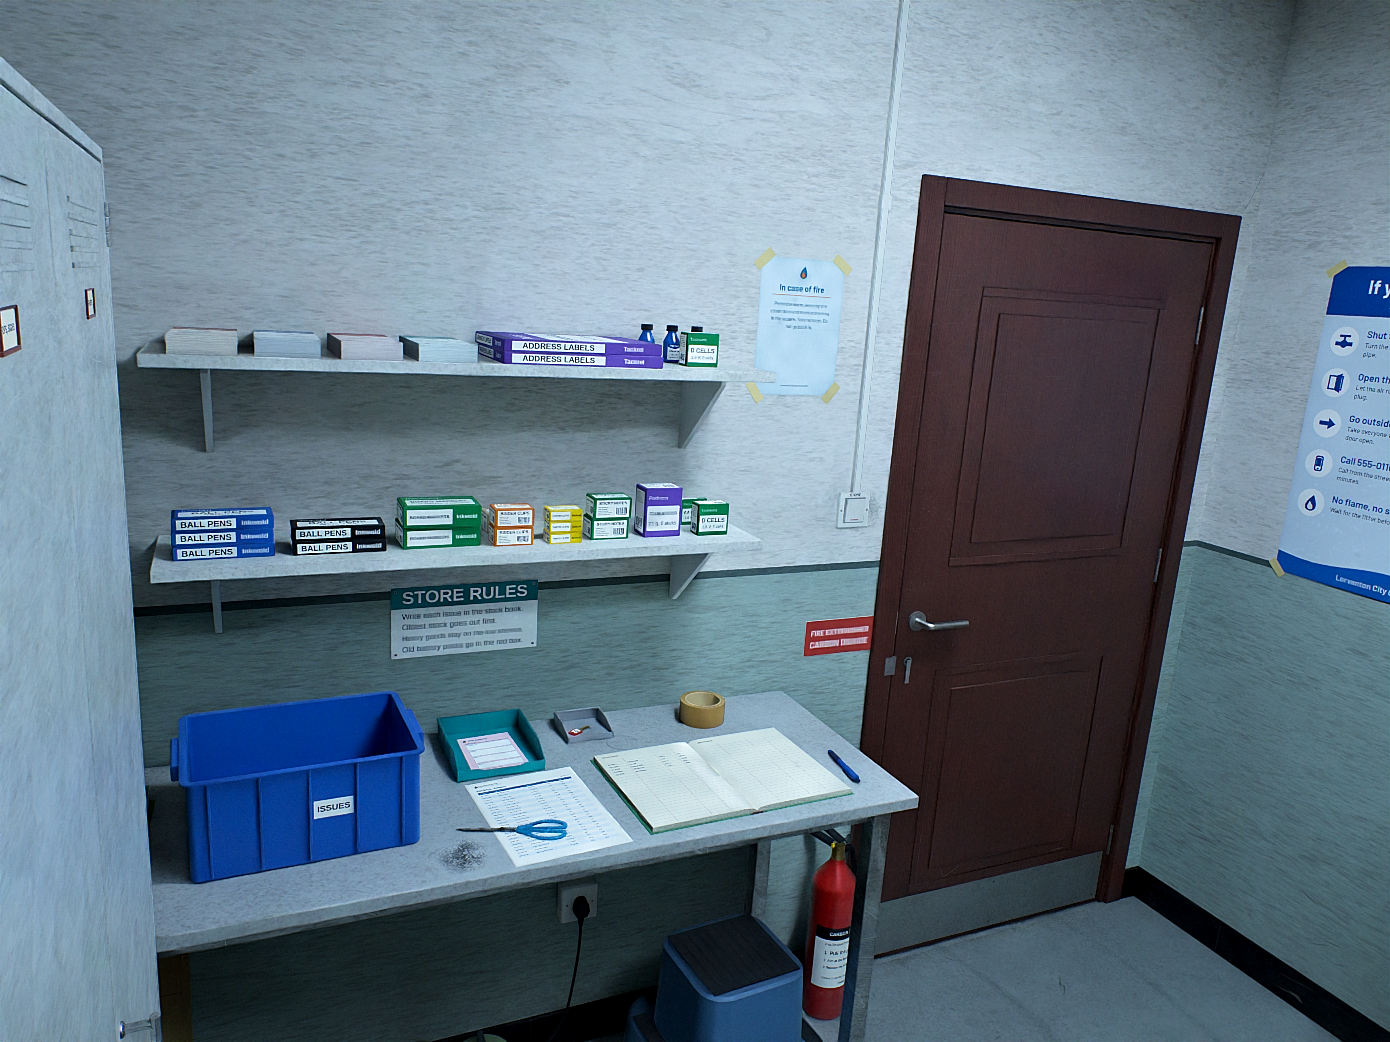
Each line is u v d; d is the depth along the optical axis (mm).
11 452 607
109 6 1592
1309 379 2632
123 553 1189
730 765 2003
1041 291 2495
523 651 2146
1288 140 2659
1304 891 2700
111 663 1035
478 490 2023
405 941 2190
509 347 1752
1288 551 2702
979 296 2425
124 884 1063
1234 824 2883
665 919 2470
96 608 942
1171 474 2845
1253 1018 2676
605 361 1829
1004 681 2757
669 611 2271
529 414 2030
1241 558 2830
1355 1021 2576
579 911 2288
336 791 1592
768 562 2351
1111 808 3079
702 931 2235
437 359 1705
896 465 2420
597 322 2044
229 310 1762
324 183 1778
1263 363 2747
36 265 714
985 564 2633
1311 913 2684
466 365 1718
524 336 1850
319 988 2132
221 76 1676
